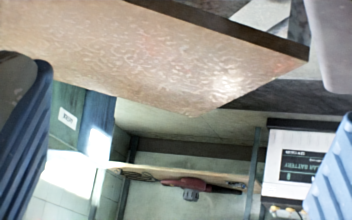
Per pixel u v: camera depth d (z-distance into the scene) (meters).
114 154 3.837
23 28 1.336
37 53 1.477
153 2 1.145
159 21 1.181
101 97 2.683
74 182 3.377
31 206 2.982
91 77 1.586
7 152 0.076
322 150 3.004
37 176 0.096
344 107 2.791
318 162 2.990
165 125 3.642
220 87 1.490
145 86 1.582
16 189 0.086
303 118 3.057
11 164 0.077
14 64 0.086
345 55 0.238
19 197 0.086
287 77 2.547
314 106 2.849
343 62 0.245
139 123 3.700
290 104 2.878
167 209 3.802
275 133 3.110
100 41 1.333
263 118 3.171
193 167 3.842
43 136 0.095
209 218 3.697
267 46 1.220
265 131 3.401
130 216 3.866
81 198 3.460
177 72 1.439
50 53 1.462
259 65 1.311
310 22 0.220
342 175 0.093
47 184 3.109
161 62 1.394
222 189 3.511
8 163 0.076
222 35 1.194
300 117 3.049
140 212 3.853
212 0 1.659
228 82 1.446
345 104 2.748
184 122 3.506
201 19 1.176
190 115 1.769
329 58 0.243
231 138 3.674
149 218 3.820
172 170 3.413
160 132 3.827
